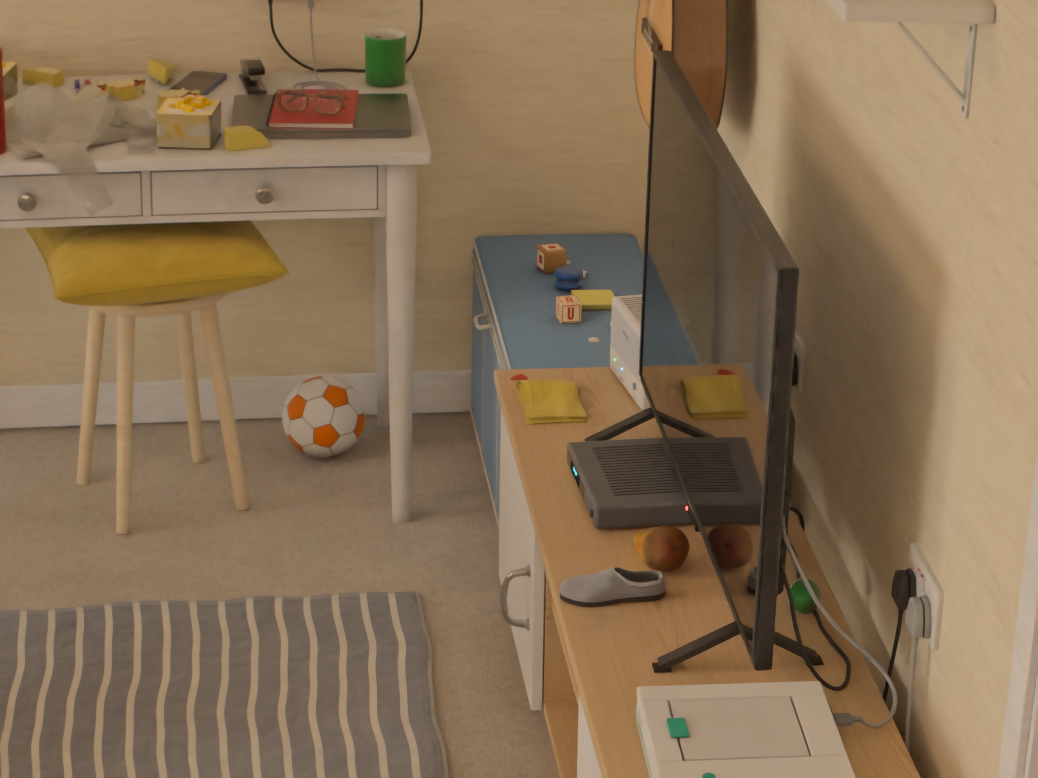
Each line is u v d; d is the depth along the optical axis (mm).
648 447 4005
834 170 3767
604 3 4938
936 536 3325
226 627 4420
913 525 3433
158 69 4719
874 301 3576
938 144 3221
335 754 4092
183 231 4503
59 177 4355
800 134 3973
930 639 3343
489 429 4895
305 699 4234
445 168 5033
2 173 4289
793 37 3988
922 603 3333
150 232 4485
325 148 4443
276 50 4834
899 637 3533
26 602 4462
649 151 3983
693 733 3231
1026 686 2940
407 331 4641
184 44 4785
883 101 3473
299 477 4978
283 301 5093
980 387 3099
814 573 3766
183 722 4140
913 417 3405
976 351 3107
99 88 4569
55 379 5060
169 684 4242
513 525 4255
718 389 3526
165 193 4416
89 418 4805
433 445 5149
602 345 4609
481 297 4910
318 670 4320
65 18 4704
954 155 3154
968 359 3142
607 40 4977
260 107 4570
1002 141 2959
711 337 3558
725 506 3516
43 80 4673
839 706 3434
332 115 4512
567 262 4957
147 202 4418
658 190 3929
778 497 3259
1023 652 2937
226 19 4780
